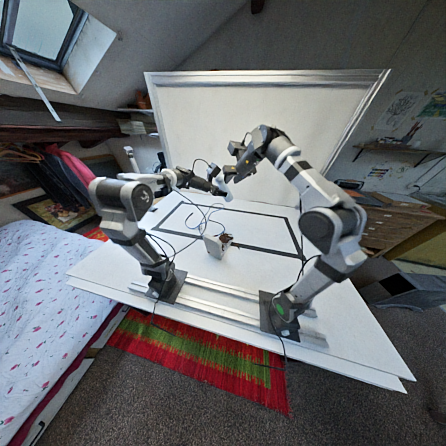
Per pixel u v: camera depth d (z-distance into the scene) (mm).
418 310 1226
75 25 871
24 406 537
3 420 502
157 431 682
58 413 710
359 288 1391
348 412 759
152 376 831
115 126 1657
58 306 804
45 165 1323
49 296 851
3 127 985
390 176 1551
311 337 377
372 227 1463
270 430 701
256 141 286
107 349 920
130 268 553
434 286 972
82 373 805
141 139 2015
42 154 1268
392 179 1567
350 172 1626
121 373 835
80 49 955
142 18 840
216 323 414
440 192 1529
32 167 1351
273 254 658
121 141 2125
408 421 745
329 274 205
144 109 1521
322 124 721
